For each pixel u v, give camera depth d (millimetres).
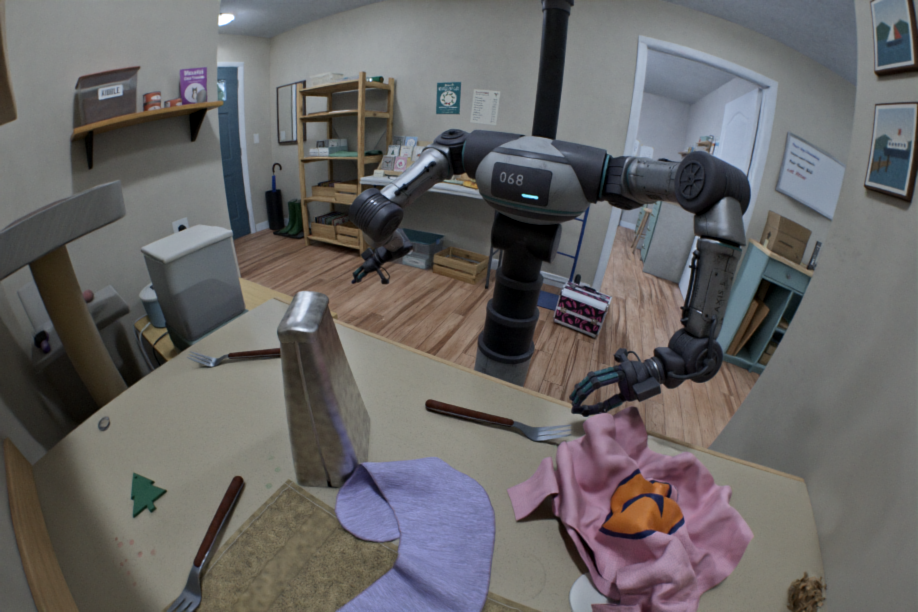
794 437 374
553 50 470
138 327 877
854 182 248
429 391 481
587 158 508
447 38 1956
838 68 587
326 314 291
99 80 425
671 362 342
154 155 781
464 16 1799
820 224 1288
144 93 630
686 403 1530
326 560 262
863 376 229
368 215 577
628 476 299
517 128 2155
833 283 335
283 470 346
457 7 1771
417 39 2042
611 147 1920
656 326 2226
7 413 224
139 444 327
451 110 2287
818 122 961
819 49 587
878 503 127
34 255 239
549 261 680
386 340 579
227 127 2653
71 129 454
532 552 286
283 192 3540
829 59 589
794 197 1315
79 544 181
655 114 3890
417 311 2159
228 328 576
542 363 1780
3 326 332
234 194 3104
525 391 492
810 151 1106
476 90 2118
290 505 306
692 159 303
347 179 3057
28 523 134
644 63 1479
